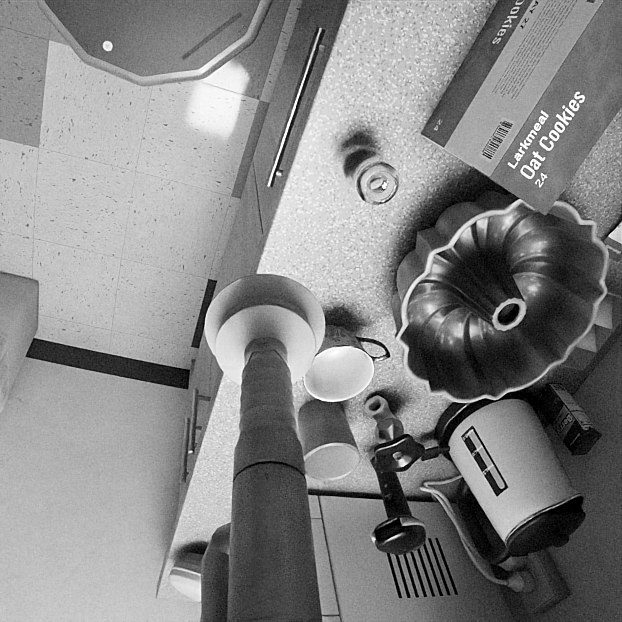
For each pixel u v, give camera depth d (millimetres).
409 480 788
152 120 1215
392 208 486
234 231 1195
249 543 81
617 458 621
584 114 297
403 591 638
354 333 577
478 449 616
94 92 1147
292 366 155
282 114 846
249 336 147
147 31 882
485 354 578
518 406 635
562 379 691
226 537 94
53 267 1425
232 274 1035
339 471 606
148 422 1470
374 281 537
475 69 377
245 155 1310
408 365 488
